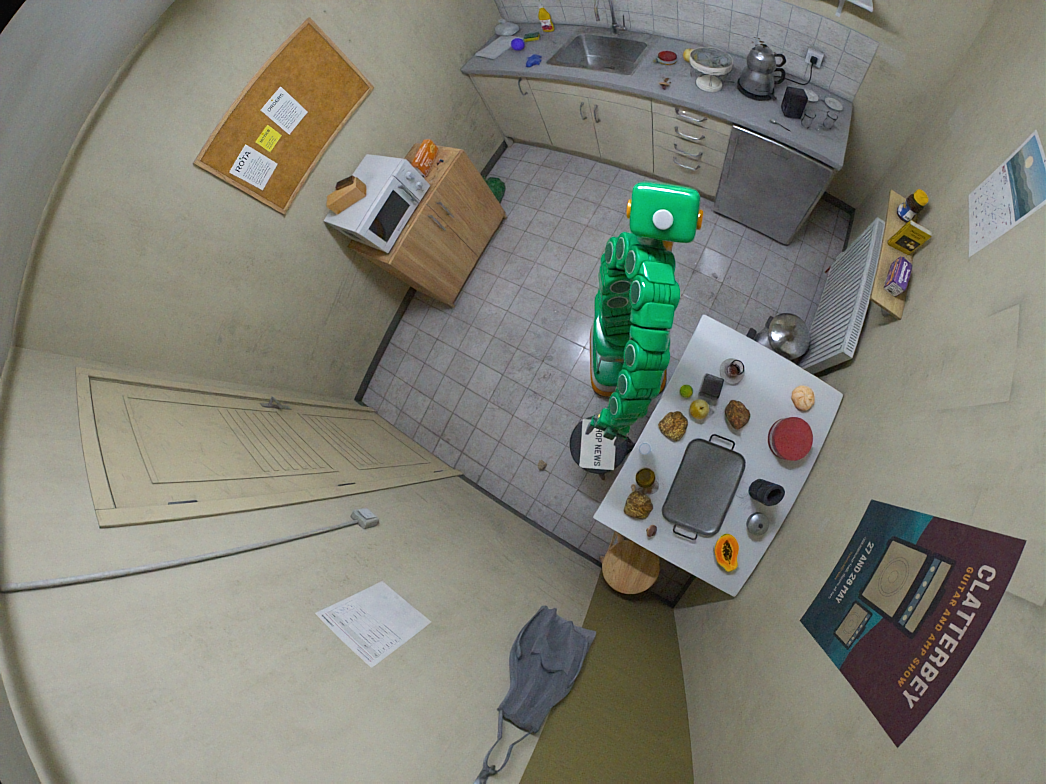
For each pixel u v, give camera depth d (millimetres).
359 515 1269
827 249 1888
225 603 599
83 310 730
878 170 1332
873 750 289
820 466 1203
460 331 2560
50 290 545
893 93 823
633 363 841
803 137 1160
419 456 2349
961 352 561
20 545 213
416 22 1281
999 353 407
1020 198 288
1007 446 336
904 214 895
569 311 2353
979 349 486
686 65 1337
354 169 1663
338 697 573
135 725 208
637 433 2177
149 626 395
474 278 2567
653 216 687
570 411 2300
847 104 1076
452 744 599
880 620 509
